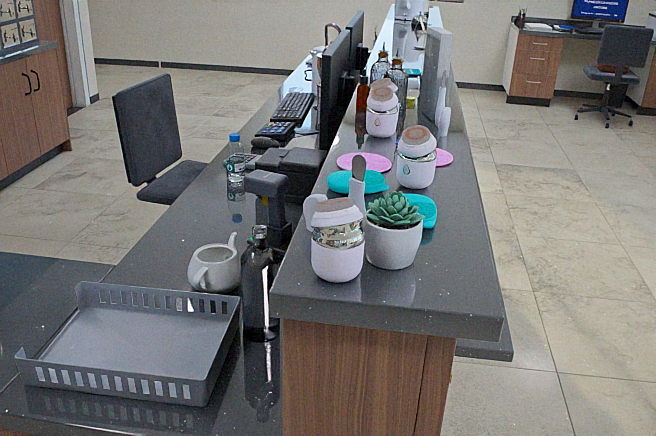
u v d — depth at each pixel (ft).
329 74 5.903
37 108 12.761
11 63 11.727
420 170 3.467
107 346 3.757
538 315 8.860
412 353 2.639
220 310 4.026
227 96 19.308
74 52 16.986
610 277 9.931
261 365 3.681
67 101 17.372
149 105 8.776
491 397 7.248
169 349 3.760
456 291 2.585
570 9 19.946
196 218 5.462
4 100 11.639
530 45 18.826
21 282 4.390
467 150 4.258
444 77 4.594
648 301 9.301
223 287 4.262
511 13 20.277
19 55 11.905
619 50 16.852
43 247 10.095
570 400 7.236
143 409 3.301
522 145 16.013
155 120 8.985
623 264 10.348
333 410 2.850
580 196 13.016
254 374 3.605
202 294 3.990
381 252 2.670
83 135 15.385
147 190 8.726
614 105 20.005
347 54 7.265
